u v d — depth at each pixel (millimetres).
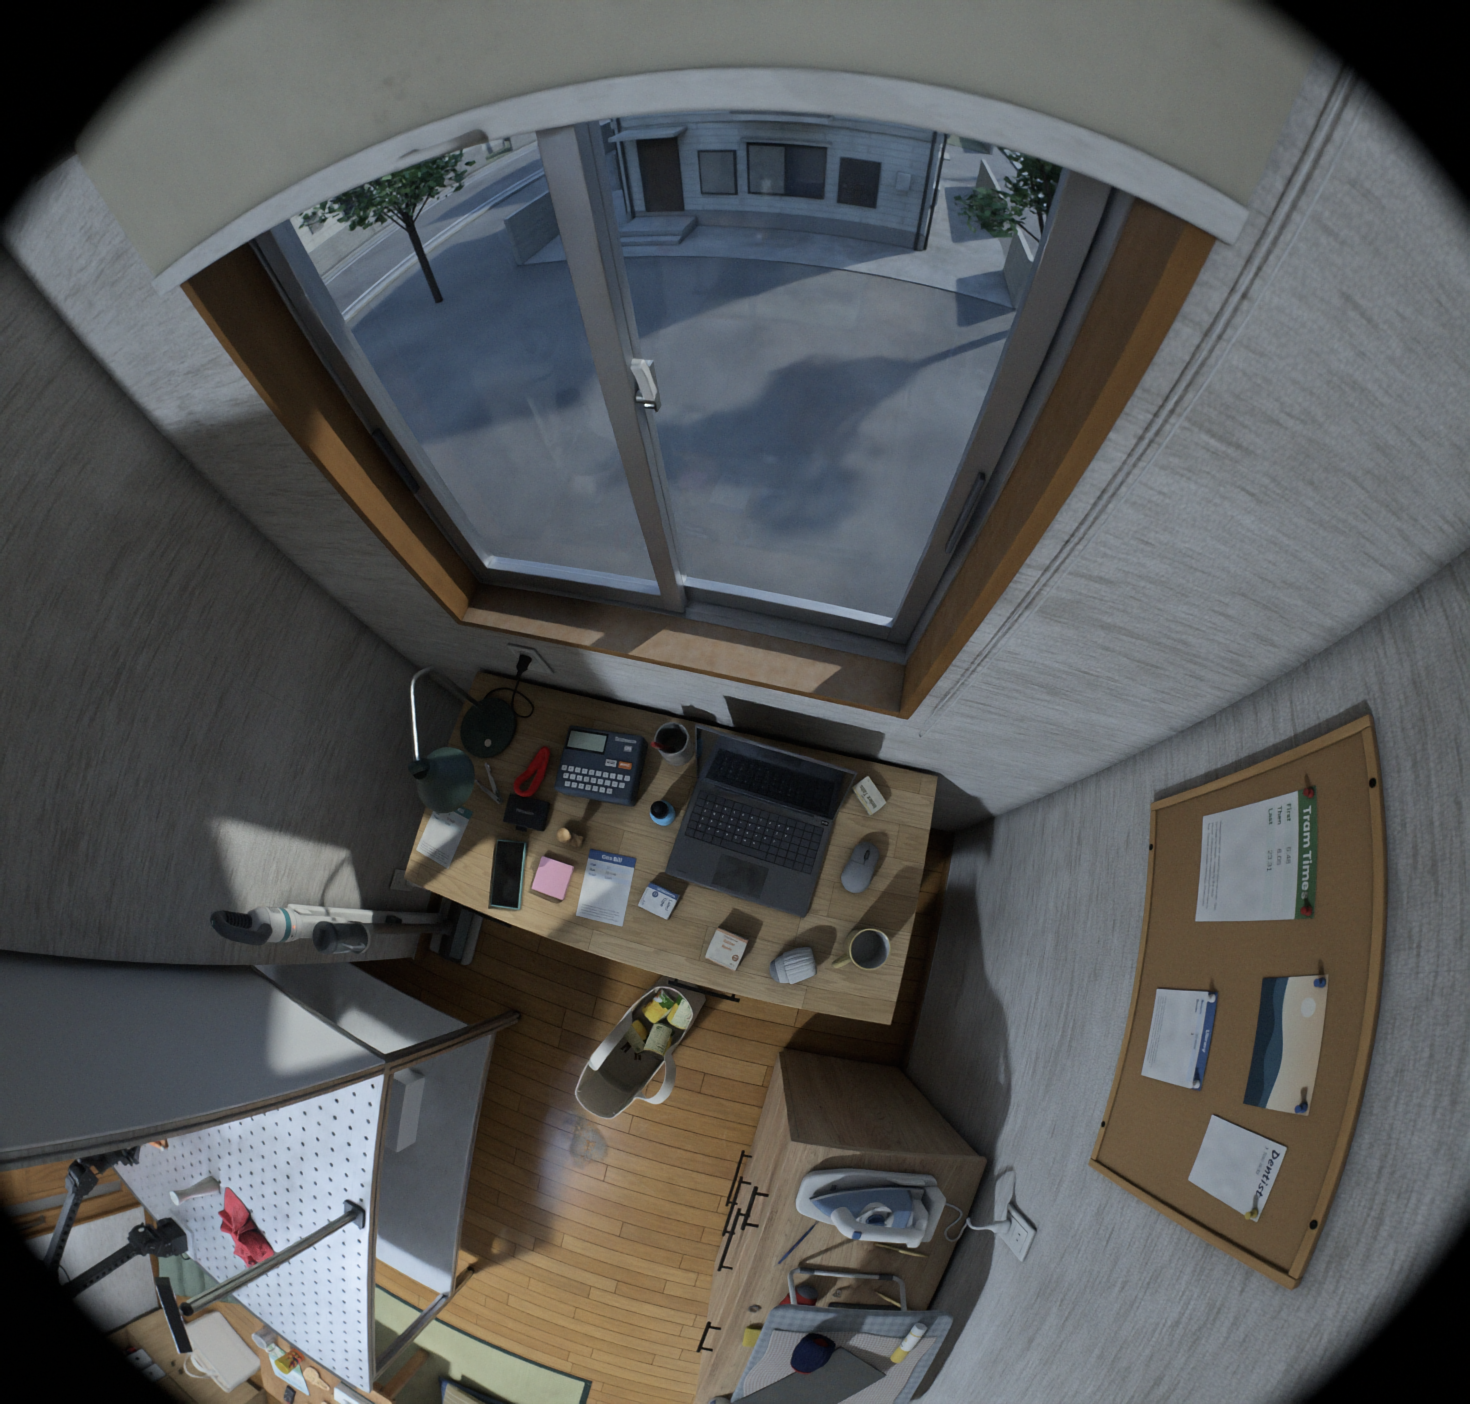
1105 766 885
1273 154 78
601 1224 1297
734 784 1100
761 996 995
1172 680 568
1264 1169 238
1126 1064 551
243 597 781
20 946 274
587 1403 902
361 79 109
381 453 638
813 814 1101
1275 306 156
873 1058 1521
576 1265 1219
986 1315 492
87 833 454
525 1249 1233
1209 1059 403
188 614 652
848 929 1038
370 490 642
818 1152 808
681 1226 1302
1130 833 761
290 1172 699
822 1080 1259
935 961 1552
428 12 81
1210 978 461
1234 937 445
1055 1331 342
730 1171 1386
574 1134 1431
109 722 503
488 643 1082
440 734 1613
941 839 1774
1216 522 333
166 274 193
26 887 309
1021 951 1030
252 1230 594
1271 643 427
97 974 432
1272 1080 294
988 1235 645
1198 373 231
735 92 144
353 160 160
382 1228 1048
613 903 1065
